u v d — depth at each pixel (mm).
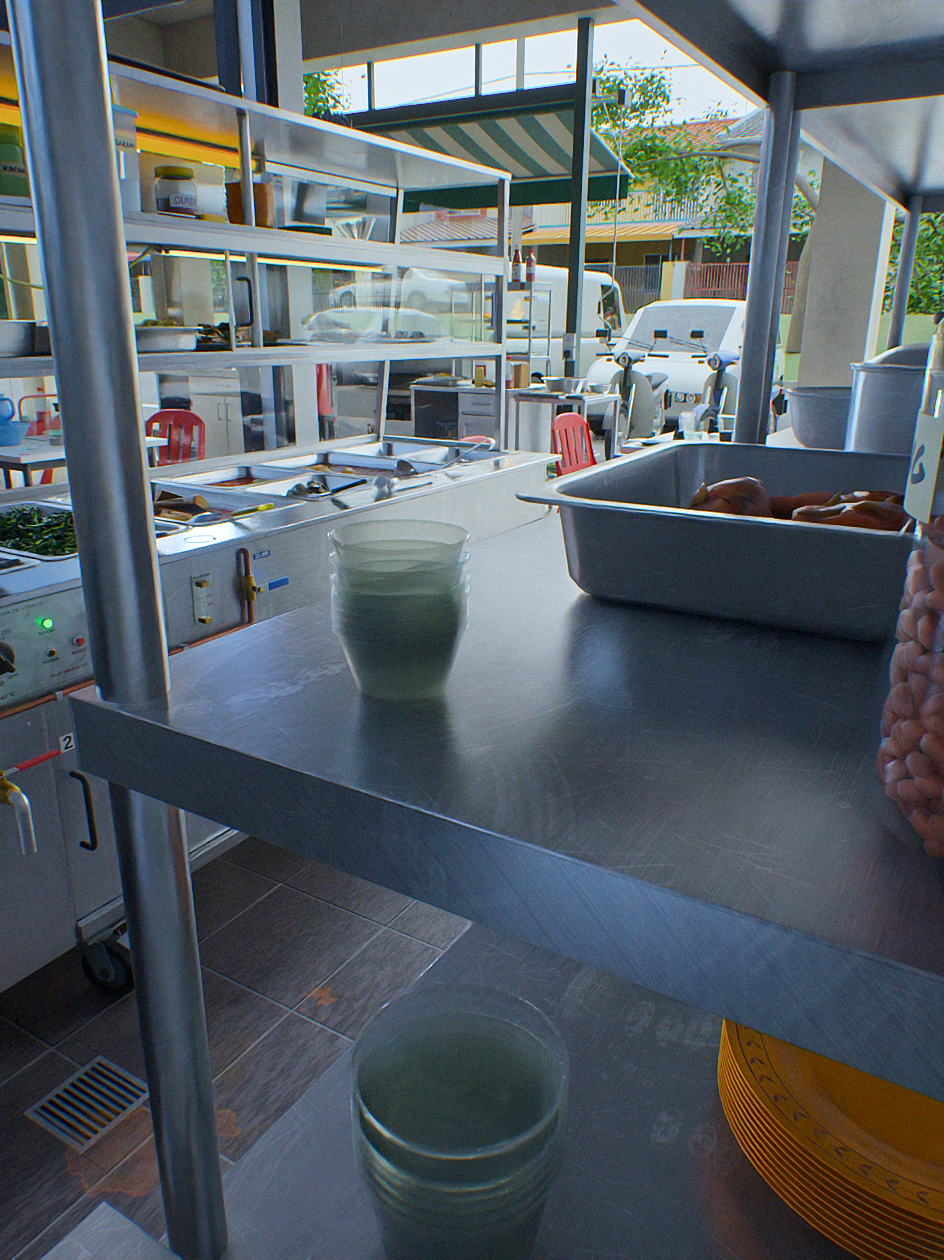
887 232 5030
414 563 2374
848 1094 566
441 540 2466
